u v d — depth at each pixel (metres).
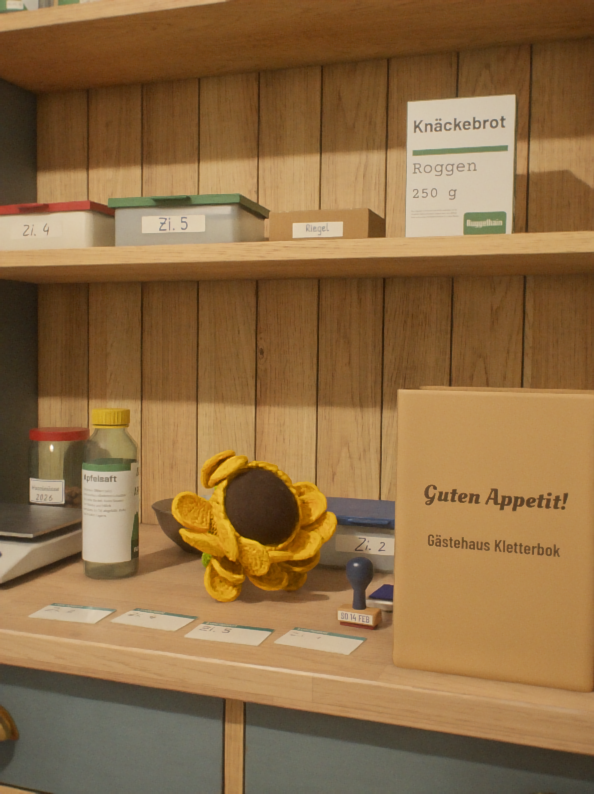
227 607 0.924
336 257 0.982
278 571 0.967
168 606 0.924
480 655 0.728
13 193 1.343
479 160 1.006
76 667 0.814
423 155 1.023
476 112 1.004
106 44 1.156
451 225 1.019
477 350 1.180
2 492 1.341
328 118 1.232
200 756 0.803
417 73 1.187
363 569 0.851
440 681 0.721
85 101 1.360
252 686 0.755
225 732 0.794
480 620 0.726
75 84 1.331
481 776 0.717
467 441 0.722
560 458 0.698
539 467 0.704
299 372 1.266
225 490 0.954
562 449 0.697
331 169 1.234
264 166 1.268
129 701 0.825
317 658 0.772
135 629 0.846
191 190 1.308
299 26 1.084
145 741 0.821
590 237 0.892
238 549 0.901
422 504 0.738
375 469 1.236
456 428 0.725
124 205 1.131
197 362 1.323
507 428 0.711
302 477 1.273
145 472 1.359
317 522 1.007
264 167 1.268
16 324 1.360
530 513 0.708
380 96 1.206
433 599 0.739
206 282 1.308
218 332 1.305
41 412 1.417
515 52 1.144
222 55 1.193
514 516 0.713
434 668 0.740
